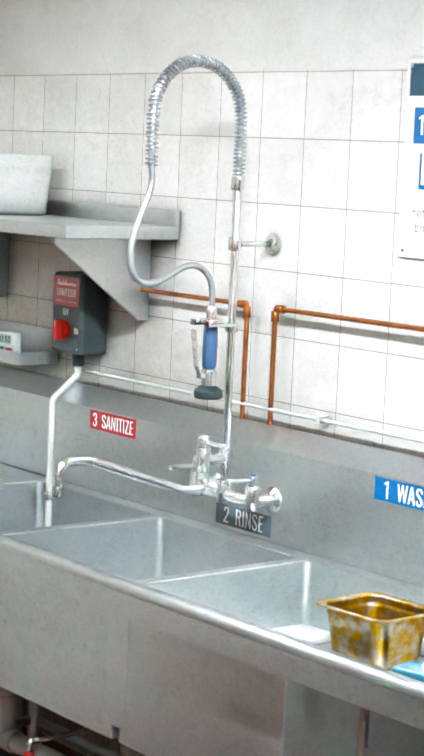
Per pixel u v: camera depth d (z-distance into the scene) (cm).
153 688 358.9
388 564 383.3
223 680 341.4
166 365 449.9
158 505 445.8
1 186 466.8
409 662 306.7
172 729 354.5
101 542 426.6
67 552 420.6
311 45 403.5
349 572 386.5
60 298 468.4
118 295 447.5
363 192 392.4
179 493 407.1
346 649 315.3
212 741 344.8
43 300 491.7
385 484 382.9
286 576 393.1
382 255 388.7
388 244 387.1
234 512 422.7
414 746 351.4
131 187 458.3
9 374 502.0
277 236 415.2
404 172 381.6
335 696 308.6
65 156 480.7
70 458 386.4
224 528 434.7
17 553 385.3
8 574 399.2
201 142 435.5
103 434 462.8
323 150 401.8
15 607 397.5
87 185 473.3
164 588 371.7
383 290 388.9
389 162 385.8
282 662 319.1
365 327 393.7
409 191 380.6
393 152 384.7
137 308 451.7
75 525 422.0
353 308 396.4
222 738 342.3
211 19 430.6
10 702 447.0
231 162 427.0
